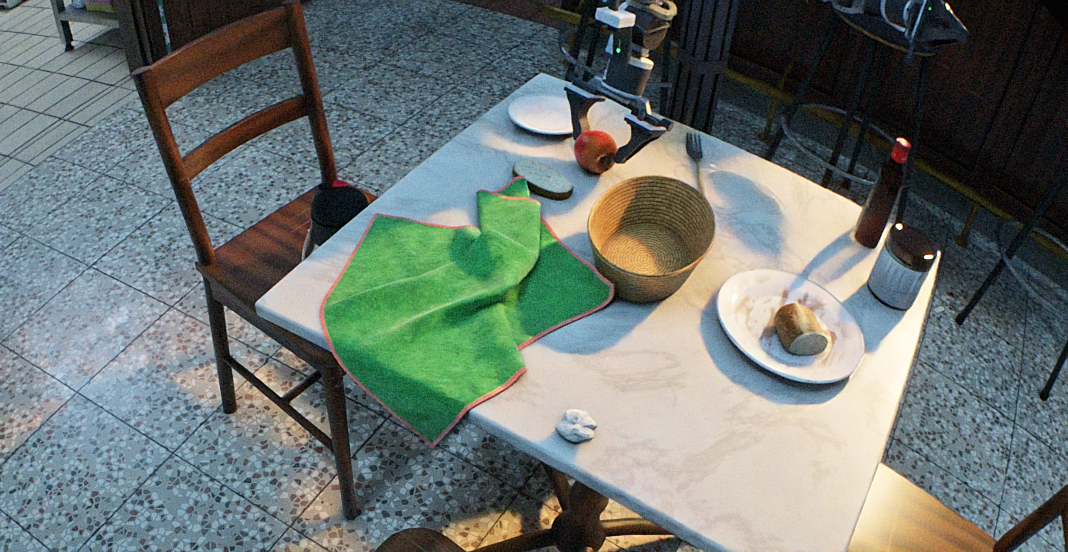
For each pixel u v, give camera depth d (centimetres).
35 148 248.9
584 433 81.6
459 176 106.9
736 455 82.1
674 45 218.5
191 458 177.2
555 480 160.7
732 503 79.2
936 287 201.2
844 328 89.3
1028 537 99.9
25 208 230.1
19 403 188.4
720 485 80.3
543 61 261.7
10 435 183.5
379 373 89.8
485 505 168.2
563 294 94.1
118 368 191.9
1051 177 181.7
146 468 176.5
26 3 334.0
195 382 188.2
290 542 165.7
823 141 235.5
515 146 110.6
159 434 181.0
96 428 182.9
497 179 106.4
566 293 94.1
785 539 76.9
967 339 190.6
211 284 145.1
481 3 290.3
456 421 87.4
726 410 85.1
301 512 169.1
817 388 86.4
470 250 95.6
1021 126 178.4
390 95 250.1
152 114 117.7
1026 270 208.2
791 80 225.2
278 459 176.0
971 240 214.1
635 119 96.9
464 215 102.4
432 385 87.6
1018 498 164.2
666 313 92.6
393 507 168.8
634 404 85.8
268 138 239.4
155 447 179.2
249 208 220.7
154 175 232.9
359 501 169.8
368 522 167.3
